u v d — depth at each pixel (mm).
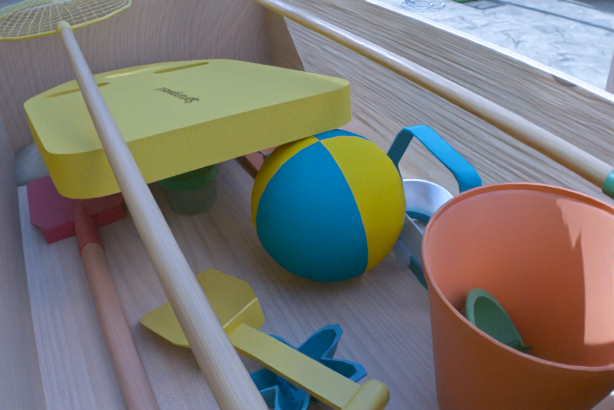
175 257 208
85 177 351
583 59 1756
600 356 338
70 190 358
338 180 414
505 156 465
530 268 384
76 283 513
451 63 489
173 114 418
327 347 413
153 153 369
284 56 828
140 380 385
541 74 397
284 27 792
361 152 433
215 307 459
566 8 2334
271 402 377
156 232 222
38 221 573
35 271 529
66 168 350
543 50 1829
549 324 391
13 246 506
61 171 354
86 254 504
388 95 604
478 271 387
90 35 712
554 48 1849
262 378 386
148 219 230
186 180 562
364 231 419
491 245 378
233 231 574
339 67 684
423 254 301
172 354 437
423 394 396
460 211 351
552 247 369
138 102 481
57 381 414
